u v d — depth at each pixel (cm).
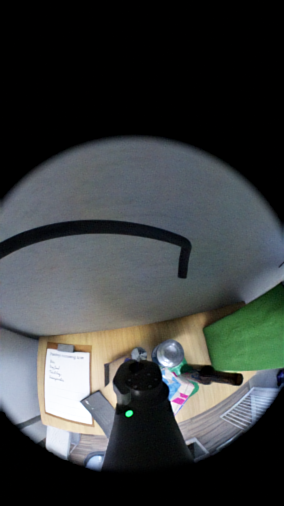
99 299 18.7
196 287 20.8
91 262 11.3
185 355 32.6
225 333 24.3
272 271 18.0
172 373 28.1
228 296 30.6
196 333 36.5
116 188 5.0
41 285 12.0
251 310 15.7
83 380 28.0
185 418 21.0
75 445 44.8
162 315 33.4
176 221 8.1
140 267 13.6
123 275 14.4
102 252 10.4
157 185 5.0
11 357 19.8
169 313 33.0
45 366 28.7
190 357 32.2
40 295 13.8
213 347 29.4
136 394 8.0
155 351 26.5
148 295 20.6
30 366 27.3
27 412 15.0
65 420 19.3
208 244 10.8
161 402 7.2
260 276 20.3
